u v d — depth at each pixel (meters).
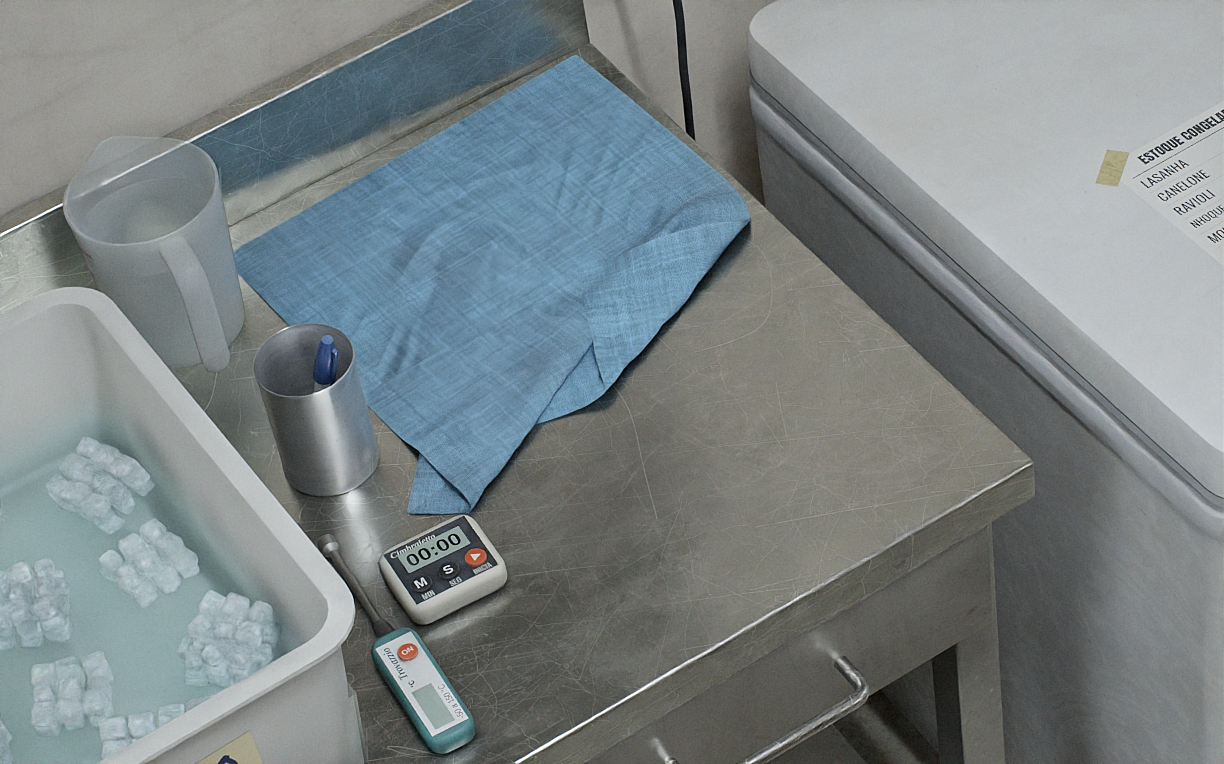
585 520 2.300
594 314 2.427
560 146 2.582
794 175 2.694
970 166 2.496
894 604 2.301
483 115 2.621
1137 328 2.353
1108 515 2.469
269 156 2.549
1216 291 2.369
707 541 2.272
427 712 2.173
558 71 2.648
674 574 2.254
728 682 2.243
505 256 2.501
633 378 2.393
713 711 2.254
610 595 2.248
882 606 2.294
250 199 2.565
